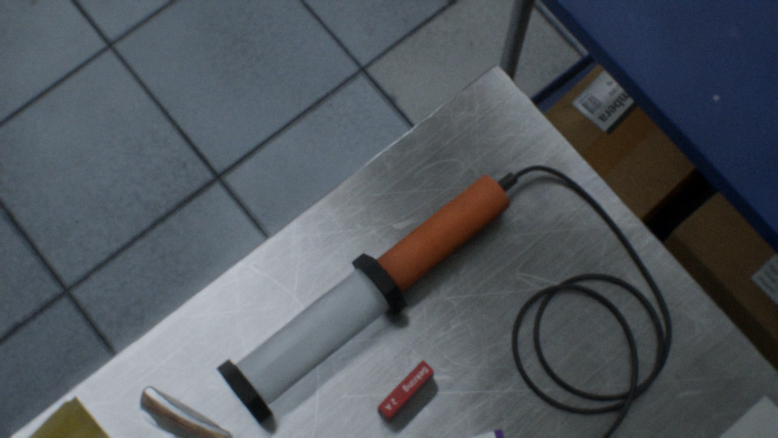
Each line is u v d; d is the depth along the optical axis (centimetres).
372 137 204.2
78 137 203.8
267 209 200.4
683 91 132.2
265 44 208.9
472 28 210.0
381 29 209.9
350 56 208.4
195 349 107.5
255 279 109.3
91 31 209.4
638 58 133.3
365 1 211.4
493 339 107.9
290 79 207.1
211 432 104.4
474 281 109.4
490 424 105.7
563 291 109.2
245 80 207.0
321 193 201.3
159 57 208.1
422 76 207.4
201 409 105.9
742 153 130.2
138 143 203.6
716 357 107.6
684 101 131.8
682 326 108.3
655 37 134.0
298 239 110.4
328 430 105.5
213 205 200.6
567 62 208.3
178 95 206.1
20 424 190.0
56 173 202.0
